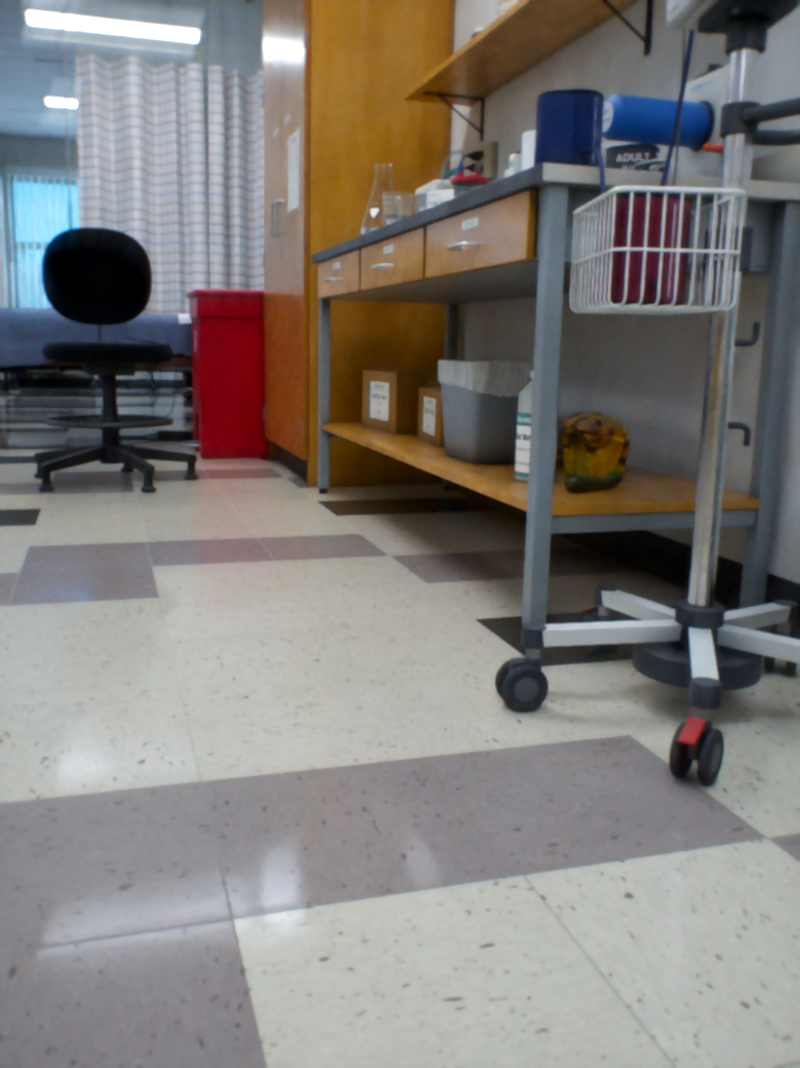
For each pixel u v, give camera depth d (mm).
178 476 3934
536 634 1442
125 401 8690
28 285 10625
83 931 897
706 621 1434
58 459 3507
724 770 1272
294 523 2958
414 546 2655
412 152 3617
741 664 1394
